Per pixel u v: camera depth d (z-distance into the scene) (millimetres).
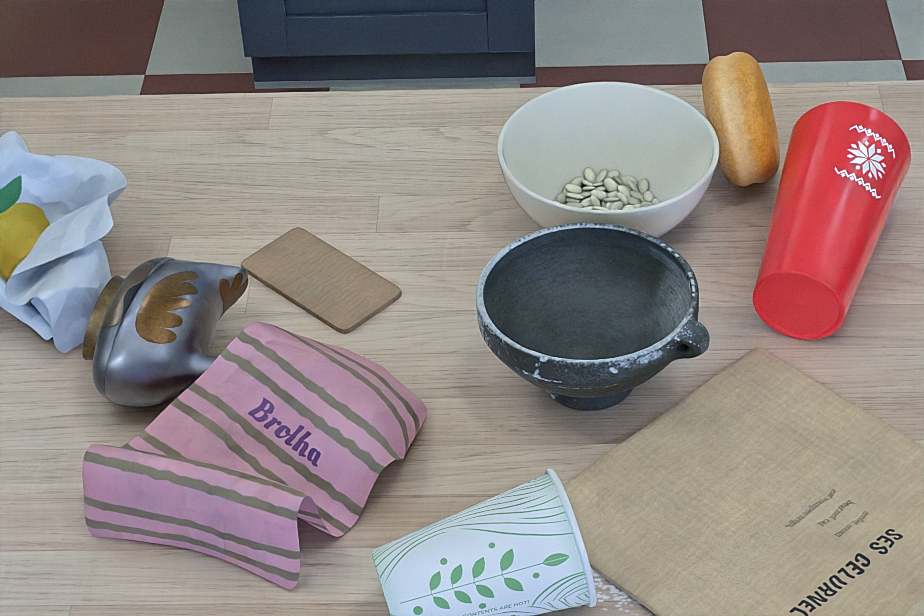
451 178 1404
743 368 1235
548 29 3214
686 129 1350
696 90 1475
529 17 2943
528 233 1352
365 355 1264
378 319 1290
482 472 1179
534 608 1060
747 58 1343
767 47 3149
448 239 1351
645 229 1275
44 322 1280
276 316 1296
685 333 1154
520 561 1045
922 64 3095
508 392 1232
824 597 1089
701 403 1212
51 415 1232
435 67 3084
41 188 1339
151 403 1211
